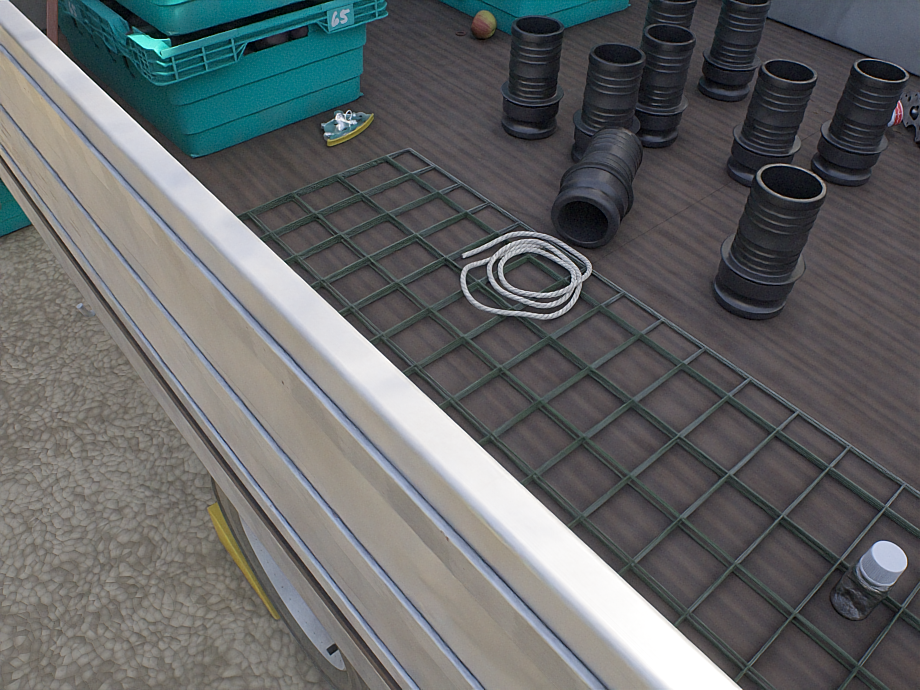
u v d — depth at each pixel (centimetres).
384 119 123.4
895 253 100.9
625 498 71.9
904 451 76.5
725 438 77.4
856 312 91.9
